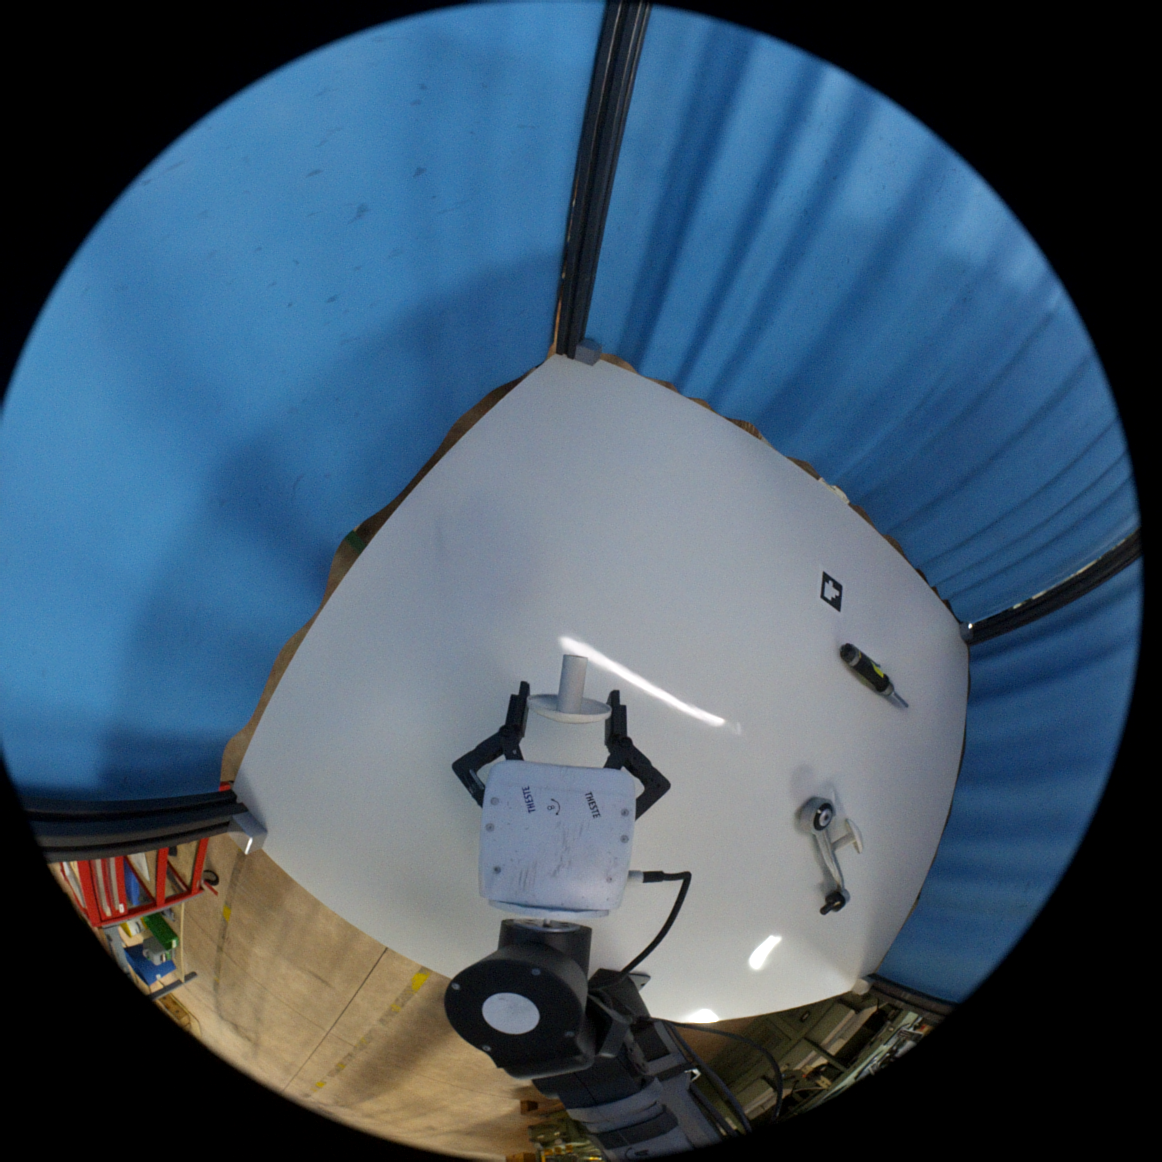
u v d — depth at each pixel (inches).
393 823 10.61
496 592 14.82
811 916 9.05
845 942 7.43
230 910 20.07
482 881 5.57
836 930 8.15
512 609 14.61
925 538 17.02
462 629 14.06
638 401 20.65
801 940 8.31
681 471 18.60
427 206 6.34
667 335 18.31
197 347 3.75
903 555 32.42
